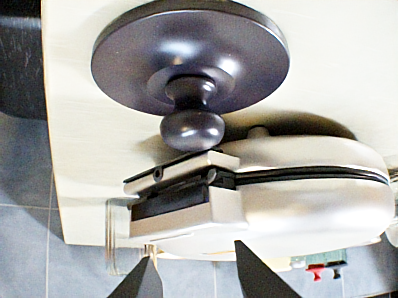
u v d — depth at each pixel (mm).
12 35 572
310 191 232
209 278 1098
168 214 246
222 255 300
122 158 333
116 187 425
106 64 179
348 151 252
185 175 250
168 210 245
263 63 184
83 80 206
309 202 230
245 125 275
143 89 196
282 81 201
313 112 258
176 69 174
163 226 248
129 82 194
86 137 284
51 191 1034
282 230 235
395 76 211
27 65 658
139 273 74
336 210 233
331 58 194
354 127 286
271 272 63
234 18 151
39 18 556
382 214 255
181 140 173
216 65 173
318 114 261
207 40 164
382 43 180
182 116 168
